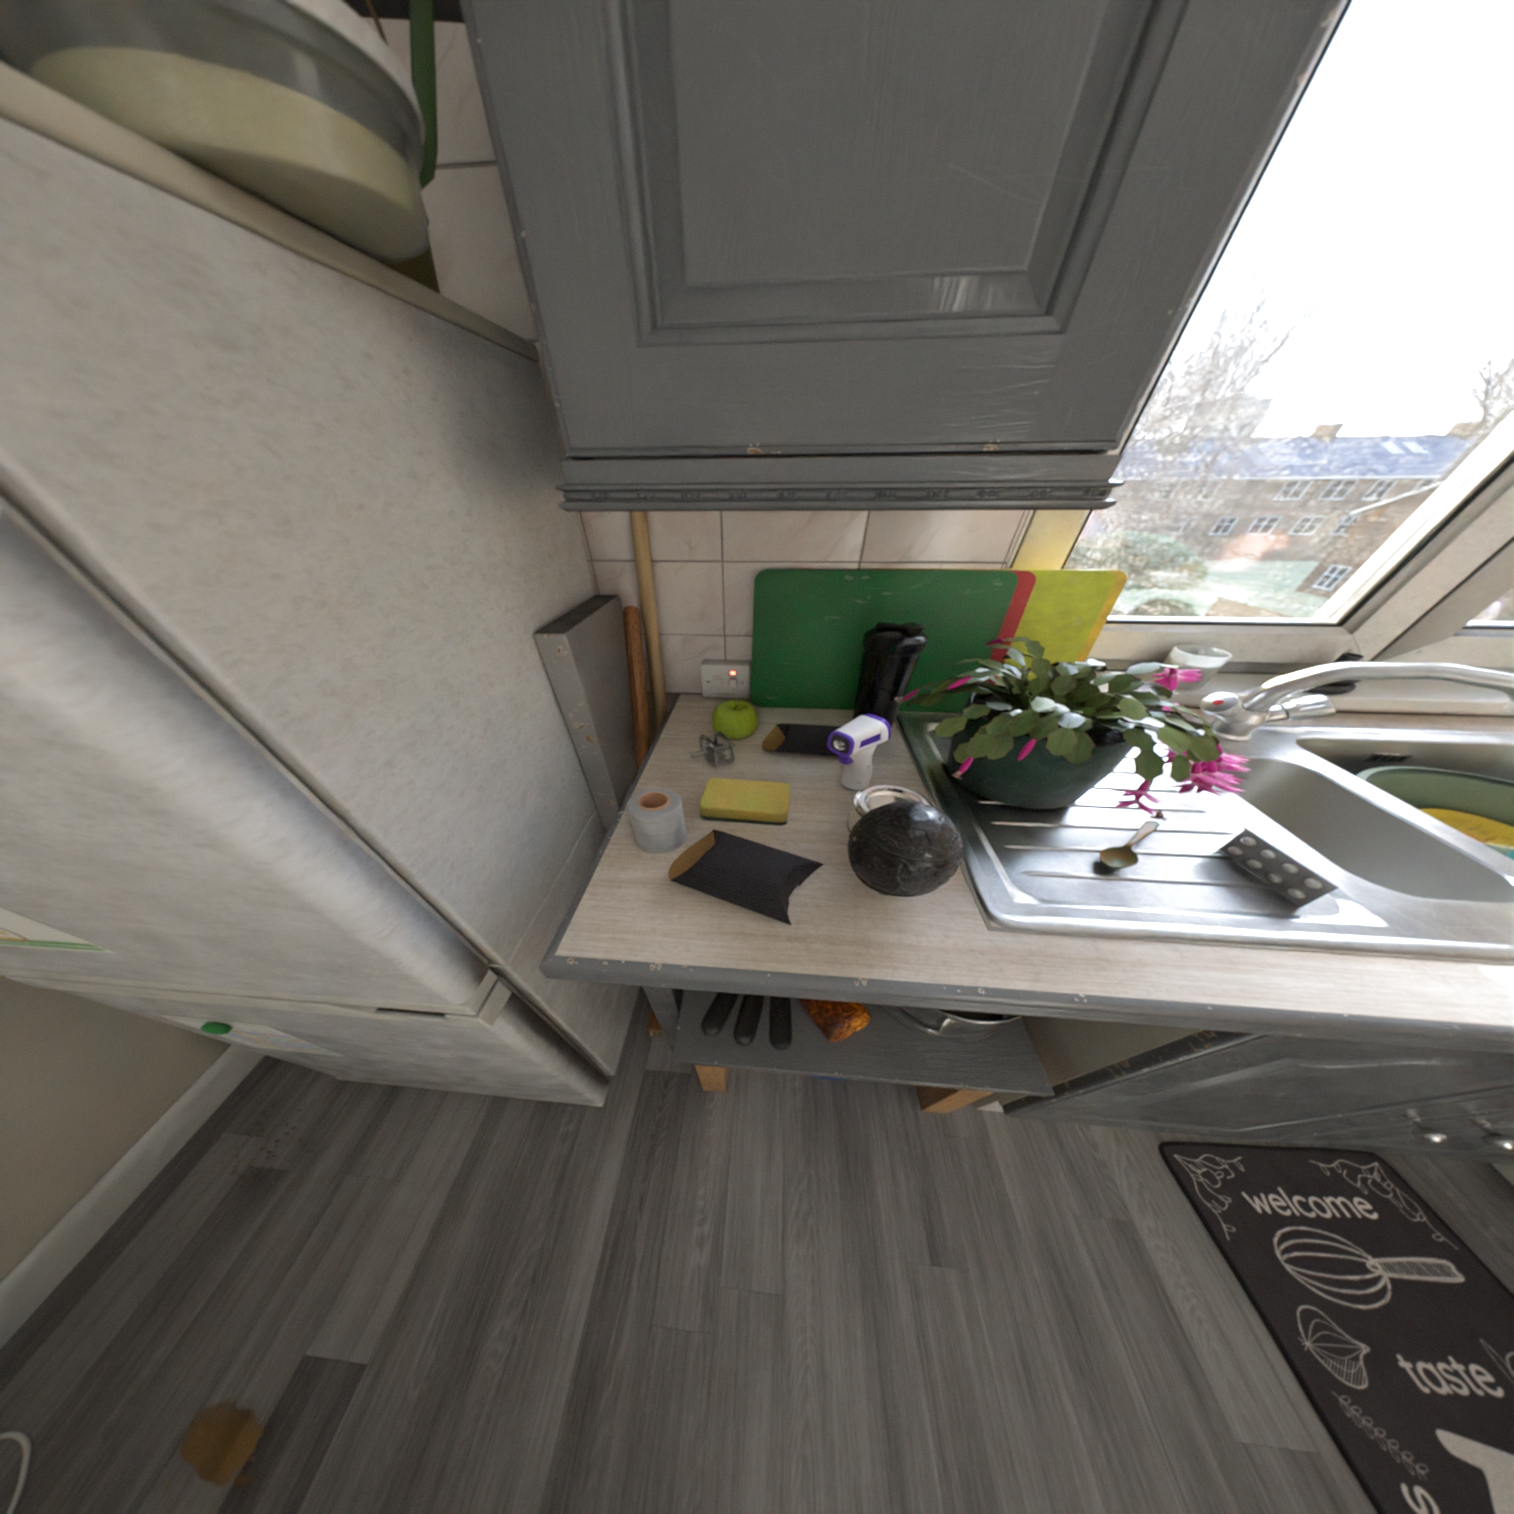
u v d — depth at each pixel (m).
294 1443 0.609
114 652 0.194
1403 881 0.544
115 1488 0.583
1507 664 0.787
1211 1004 0.362
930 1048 0.683
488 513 0.434
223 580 0.230
